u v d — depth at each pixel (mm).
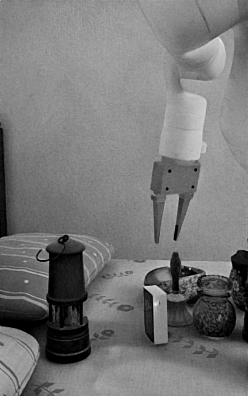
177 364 732
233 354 763
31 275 906
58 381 682
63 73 1504
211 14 349
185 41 366
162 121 1470
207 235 1488
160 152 720
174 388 660
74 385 671
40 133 1539
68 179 1542
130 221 1524
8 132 1557
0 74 1538
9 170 1571
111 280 1205
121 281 1194
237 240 1474
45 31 1497
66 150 1531
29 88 1528
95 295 1080
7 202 1586
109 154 1510
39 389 660
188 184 744
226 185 1460
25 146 1553
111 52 1471
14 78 1532
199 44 377
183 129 686
